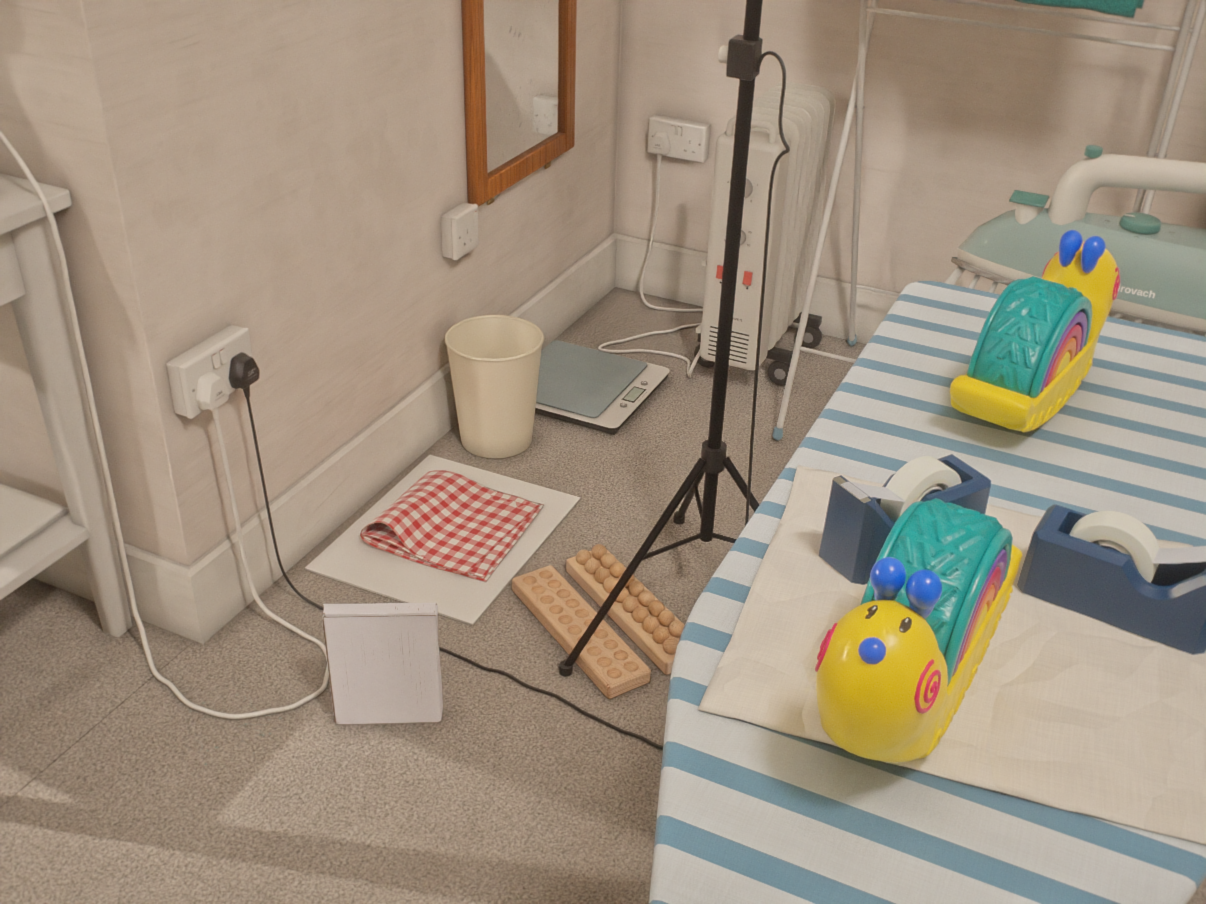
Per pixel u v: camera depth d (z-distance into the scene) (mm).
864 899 603
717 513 2375
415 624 1778
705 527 2011
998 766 677
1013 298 957
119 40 1568
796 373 2860
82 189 1655
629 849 1692
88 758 1801
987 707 716
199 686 1934
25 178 1693
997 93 2607
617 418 2619
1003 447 963
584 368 2787
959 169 2718
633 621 2055
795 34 2732
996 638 768
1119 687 734
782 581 808
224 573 2021
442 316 2489
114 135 1600
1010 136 2638
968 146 2686
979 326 1142
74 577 2089
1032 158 2640
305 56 1902
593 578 2149
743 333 2648
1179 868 624
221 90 1756
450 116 2324
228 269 1867
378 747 1837
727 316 1806
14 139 1666
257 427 2031
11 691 1912
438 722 1884
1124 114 2520
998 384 952
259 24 1792
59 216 1700
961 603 658
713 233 2565
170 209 1725
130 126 1620
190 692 1922
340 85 1999
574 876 1652
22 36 1569
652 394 2757
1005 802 658
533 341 2506
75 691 1916
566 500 2387
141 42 1601
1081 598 785
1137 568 769
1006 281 1250
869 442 963
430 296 2426
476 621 2085
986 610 711
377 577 2169
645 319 3074
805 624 774
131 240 1673
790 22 2724
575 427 2627
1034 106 2588
